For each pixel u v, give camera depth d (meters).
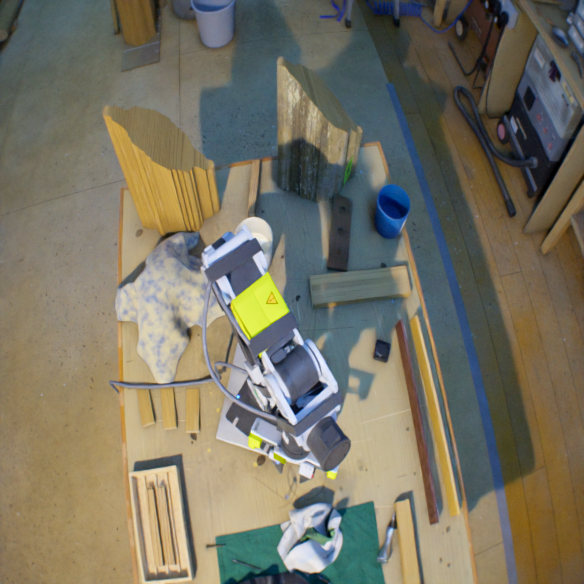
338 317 1.031
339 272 1.073
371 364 0.990
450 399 1.764
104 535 1.543
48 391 1.755
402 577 0.814
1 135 2.331
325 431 0.642
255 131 2.274
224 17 2.368
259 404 0.871
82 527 1.547
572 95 1.589
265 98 2.364
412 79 2.449
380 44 2.562
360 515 0.866
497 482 1.622
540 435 1.686
